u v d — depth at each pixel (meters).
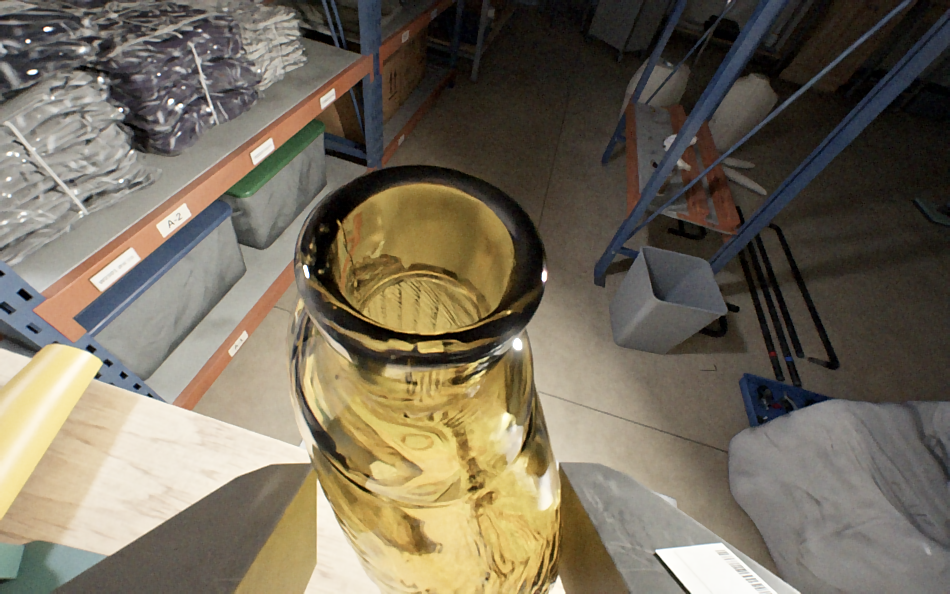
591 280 1.569
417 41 1.917
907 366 1.579
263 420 1.014
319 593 0.218
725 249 1.393
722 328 1.497
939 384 1.546
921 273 2.051
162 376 0.925
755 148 2.702
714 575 0.059
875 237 2.207
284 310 1.231
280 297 1.176
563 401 1.204
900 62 0.901
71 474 0.232
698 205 1.320
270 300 1.126
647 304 1.177
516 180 1.927
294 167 1.205
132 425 0.254
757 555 1.020
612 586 0.061
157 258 0.845
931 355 1.649
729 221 1.312
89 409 0.255
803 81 3.905
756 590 0.057
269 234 1.199
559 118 2.453
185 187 0.740
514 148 2.120
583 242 1.713
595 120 2.528
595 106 2.670
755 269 1.798
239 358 1.107
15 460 0.204
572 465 0.090
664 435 1.191
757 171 2.477
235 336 1.021
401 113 1.906
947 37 0.823
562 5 4.006
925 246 2.245
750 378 1.357
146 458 0.244
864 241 2.157
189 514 0.068
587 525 0.072
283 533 0.069
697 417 1.253
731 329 1.534
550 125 2.370
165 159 0.780
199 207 0.766
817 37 3.602
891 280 1.958
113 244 0.631
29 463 0.210
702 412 1.268
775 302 1.687
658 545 0.065
